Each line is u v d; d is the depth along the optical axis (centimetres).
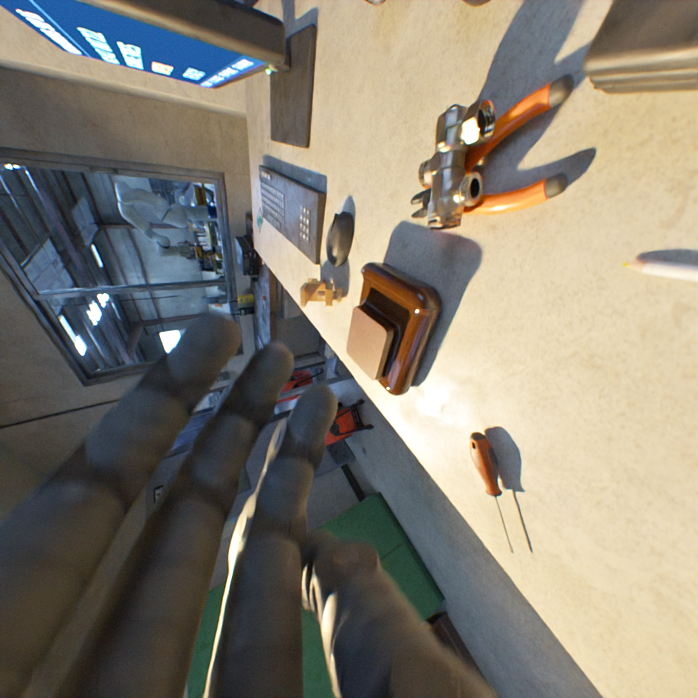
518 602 146.7
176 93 75.1
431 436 39.6
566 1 18.4
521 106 20.6
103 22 29.9
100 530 5.5
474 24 23.6
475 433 30.7
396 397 45.3
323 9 41.2
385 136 35.4
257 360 9.3
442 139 23.3
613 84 15.7
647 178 16.9
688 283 16.3
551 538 27.0
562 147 20.1
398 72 31.6
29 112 102.9
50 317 152.2
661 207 16.6
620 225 18.3
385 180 37.1
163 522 6.7
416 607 194.6
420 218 31.8
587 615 25.5
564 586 26.8
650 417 19.0
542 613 29.6
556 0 18.8
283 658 5.6
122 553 227.4
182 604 5.6
